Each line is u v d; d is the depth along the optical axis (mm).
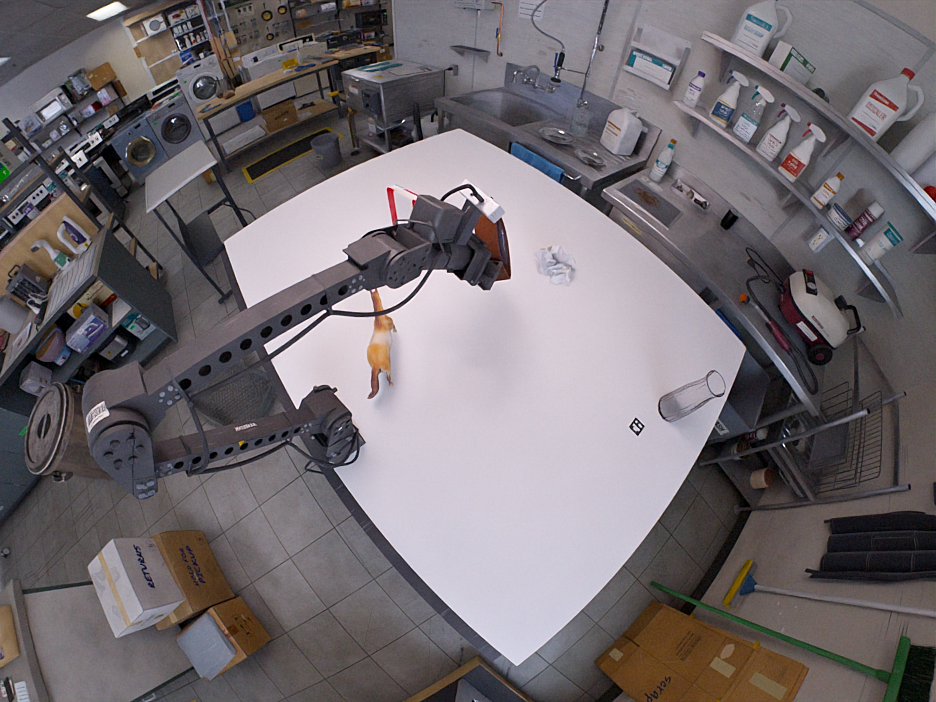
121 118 2575
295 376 735
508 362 785
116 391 164
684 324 878
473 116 1439
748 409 1201
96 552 896
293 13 3750
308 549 1245
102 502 1073
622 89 1205
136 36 1900
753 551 1014
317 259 911
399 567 558
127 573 564
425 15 1639
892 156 309
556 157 1251
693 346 842
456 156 1213
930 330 417
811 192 731
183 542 978
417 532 595
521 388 756
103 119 2507
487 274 536
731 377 800
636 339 839
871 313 681
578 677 968
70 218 845
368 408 713
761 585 758
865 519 477
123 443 159
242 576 1109
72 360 1047
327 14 4243
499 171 1171
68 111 1813
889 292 504
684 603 1128
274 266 895
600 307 880
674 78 913
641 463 678
